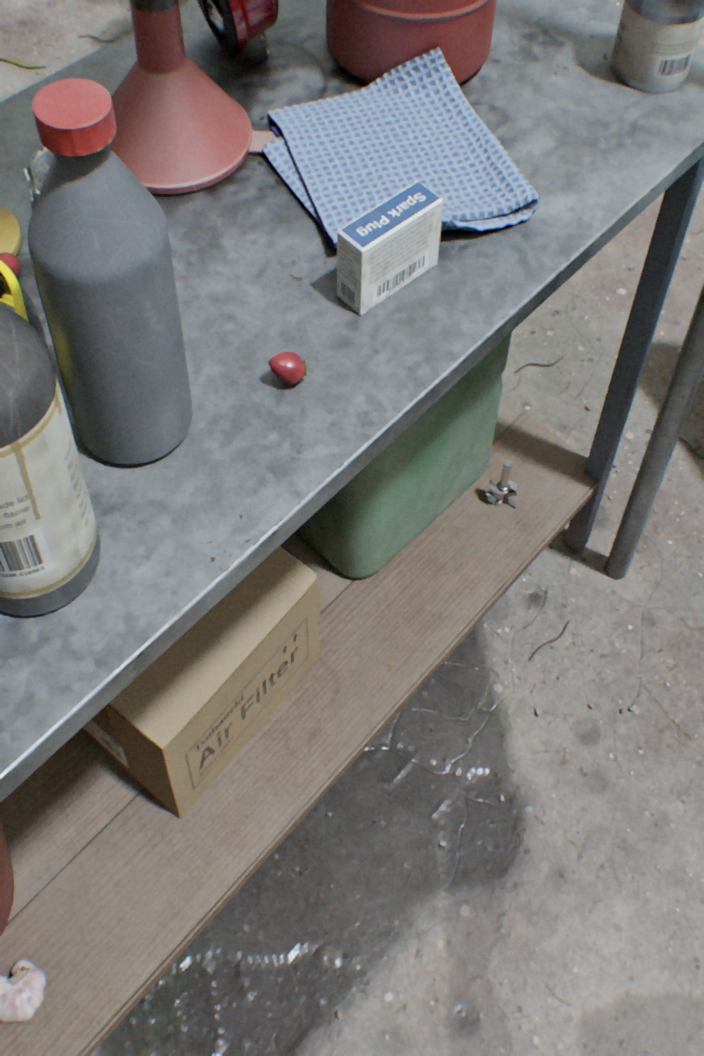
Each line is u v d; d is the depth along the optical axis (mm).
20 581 629
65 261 601
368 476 1223
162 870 1162
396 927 1299
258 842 1185
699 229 2090
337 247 804
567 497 1483
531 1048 1227
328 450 750
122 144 896
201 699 1093
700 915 1322
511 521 1455
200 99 895
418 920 1305
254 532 707
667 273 1217
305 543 1420
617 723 1469
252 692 1188
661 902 1330
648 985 1272
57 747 633
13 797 1203
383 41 962
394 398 781
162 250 627
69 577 649
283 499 723
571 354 1877
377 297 830
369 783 1404
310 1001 1246
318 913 1304
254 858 1174
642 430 1781
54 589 646
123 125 894
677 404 1315
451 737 1446
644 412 1804
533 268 870
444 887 1329
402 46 961
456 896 1323
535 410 1797
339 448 751
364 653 1328
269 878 1326
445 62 970
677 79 1016
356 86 1008
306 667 1298
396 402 779
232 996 1246
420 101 977
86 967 1102
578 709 1479
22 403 541
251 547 700
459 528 1445
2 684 635
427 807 1388
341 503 1274
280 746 1252
